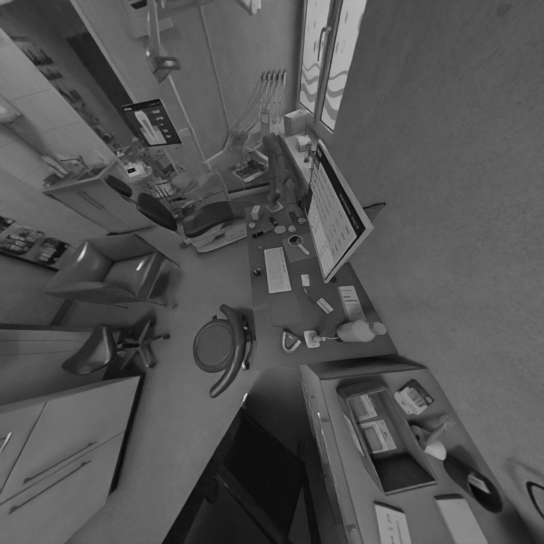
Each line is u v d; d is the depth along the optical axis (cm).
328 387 50.5
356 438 39.6
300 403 111.5
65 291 114.1
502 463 35.2
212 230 183.3
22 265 160.8
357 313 70.9
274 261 93.0
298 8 125.5
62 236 196.8
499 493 32.3
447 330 42.0
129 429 119.2
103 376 133.1
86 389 99.0
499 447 35.3
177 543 36.0
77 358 100.9
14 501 65.1
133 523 94.1
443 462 38.9
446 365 43.8
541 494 30.1
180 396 125.5
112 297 128.3
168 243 232.7
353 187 71.9
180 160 215.1
